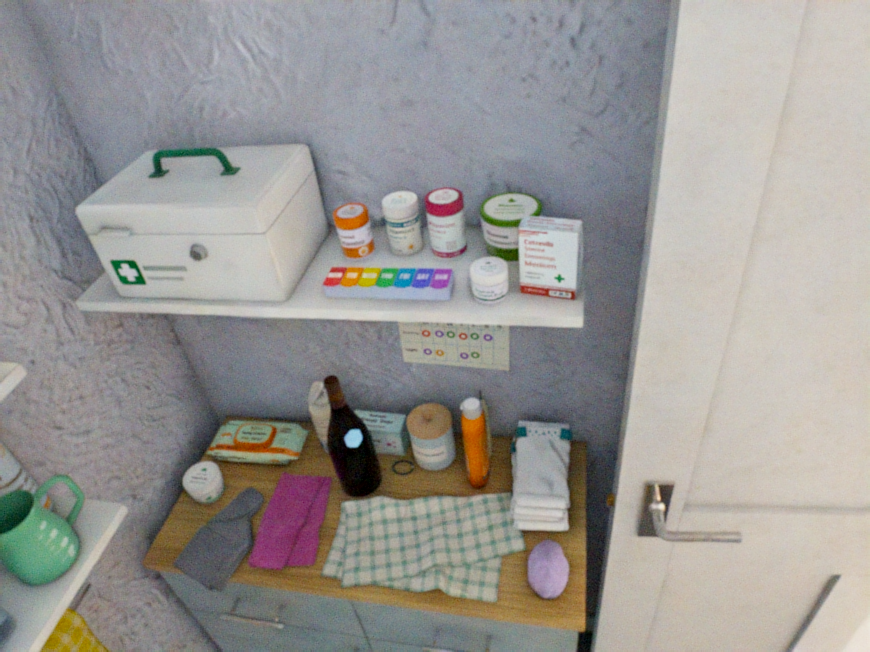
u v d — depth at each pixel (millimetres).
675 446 865
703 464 903
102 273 1083
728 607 1164
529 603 1017
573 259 766
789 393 793
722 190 612
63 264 996
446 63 830
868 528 935
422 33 811
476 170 924
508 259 881
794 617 1162
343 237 917
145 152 981
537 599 1021
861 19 509
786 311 712
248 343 1274
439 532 1124
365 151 939
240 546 1135
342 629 1203
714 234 644
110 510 894
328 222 1038
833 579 1057
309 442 1352
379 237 990
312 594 1123
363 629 1192
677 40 528
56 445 993
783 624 1184
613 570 1098
